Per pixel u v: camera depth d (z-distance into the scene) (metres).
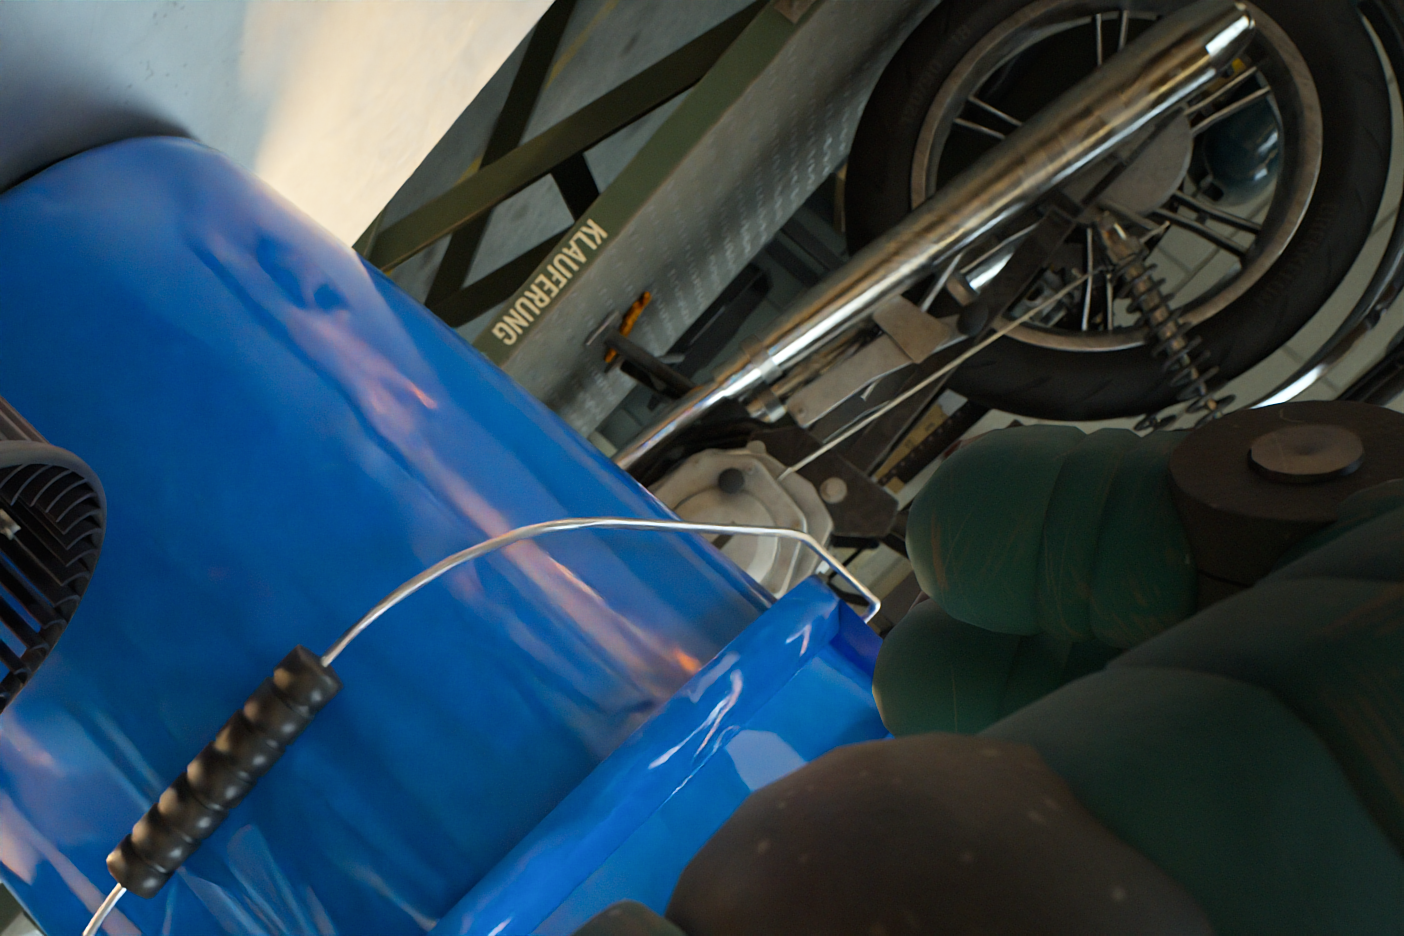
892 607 2.103
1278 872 0.053
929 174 2.163
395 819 0.460
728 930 0.058
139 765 0.490
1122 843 0.054
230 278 0.517
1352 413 0.098
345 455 0.490
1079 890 0.052
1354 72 1.976
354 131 0.691
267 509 0.483
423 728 0.462
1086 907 0.052
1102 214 2.047
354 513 0.482
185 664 0.481
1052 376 2.113
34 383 0.501
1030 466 0.104
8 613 0.436
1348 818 0.053
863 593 0.527
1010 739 0.061
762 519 2.072
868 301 2.047
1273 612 0.059
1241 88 3.594
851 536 2.375
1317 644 0.055
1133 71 1.895
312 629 0.472
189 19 0.540
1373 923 0.052
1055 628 0.106
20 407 0.501
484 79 0.748
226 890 0.483
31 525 0.408
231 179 0.559
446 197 2.199
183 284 0.512
